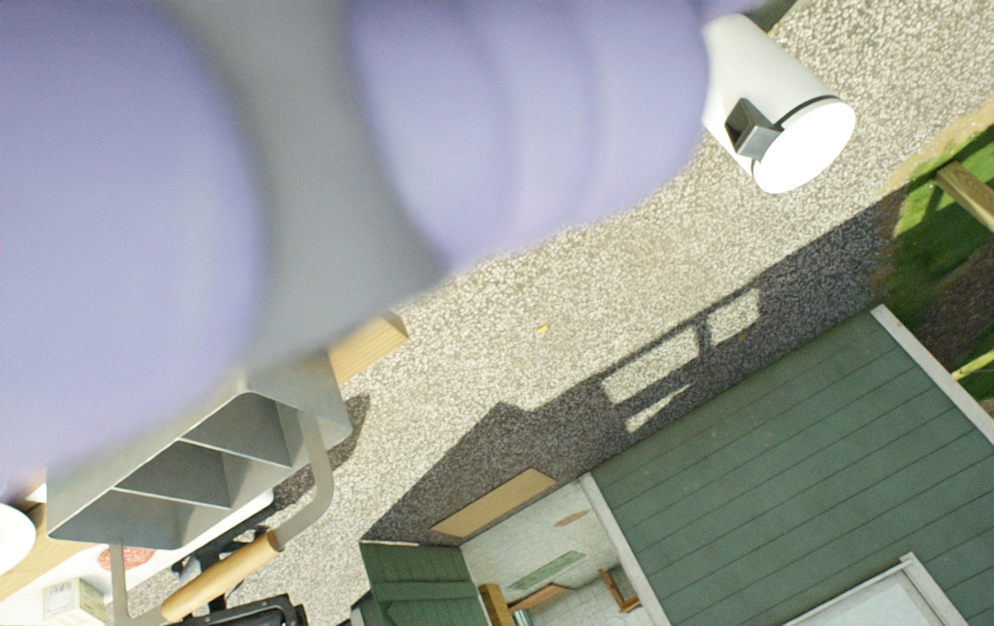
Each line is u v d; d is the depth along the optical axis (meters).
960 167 2.810
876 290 3.657
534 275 2.277
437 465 3.151
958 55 2.262
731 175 2.279
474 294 2.226
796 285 3.186
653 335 2.989
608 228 2.236
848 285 3.445
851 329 3.793
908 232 3.236
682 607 3.550
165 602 0.582
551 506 4.307
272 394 0.571
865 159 2.546
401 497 3.275
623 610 6.210
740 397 3.888
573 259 2.294
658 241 2.416
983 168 3.021
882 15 1.956
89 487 0.588
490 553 4.590
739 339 3.406
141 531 0.690
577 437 3.574
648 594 3.632
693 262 2.631
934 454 3.373
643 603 3.630
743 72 1.585
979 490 3.236
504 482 3.663
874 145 2.494
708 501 3.722
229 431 0.630
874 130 2.415
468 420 2.916
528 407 3.052
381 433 2.703
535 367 2.783
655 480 3.888
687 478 3.819
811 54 1.965
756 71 1.568
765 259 2.853
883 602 3.230
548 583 6.052
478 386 2.717
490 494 3.699
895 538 3.294
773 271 2.973
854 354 3.730
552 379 2.929
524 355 2.670
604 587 6.676
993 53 2.336
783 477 3.615
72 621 1.252
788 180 1.629
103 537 0.648
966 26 2.156
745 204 2.455
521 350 2.630
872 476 3.447
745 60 1.594
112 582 0.635
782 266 2.970
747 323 3.302
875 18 1.954
